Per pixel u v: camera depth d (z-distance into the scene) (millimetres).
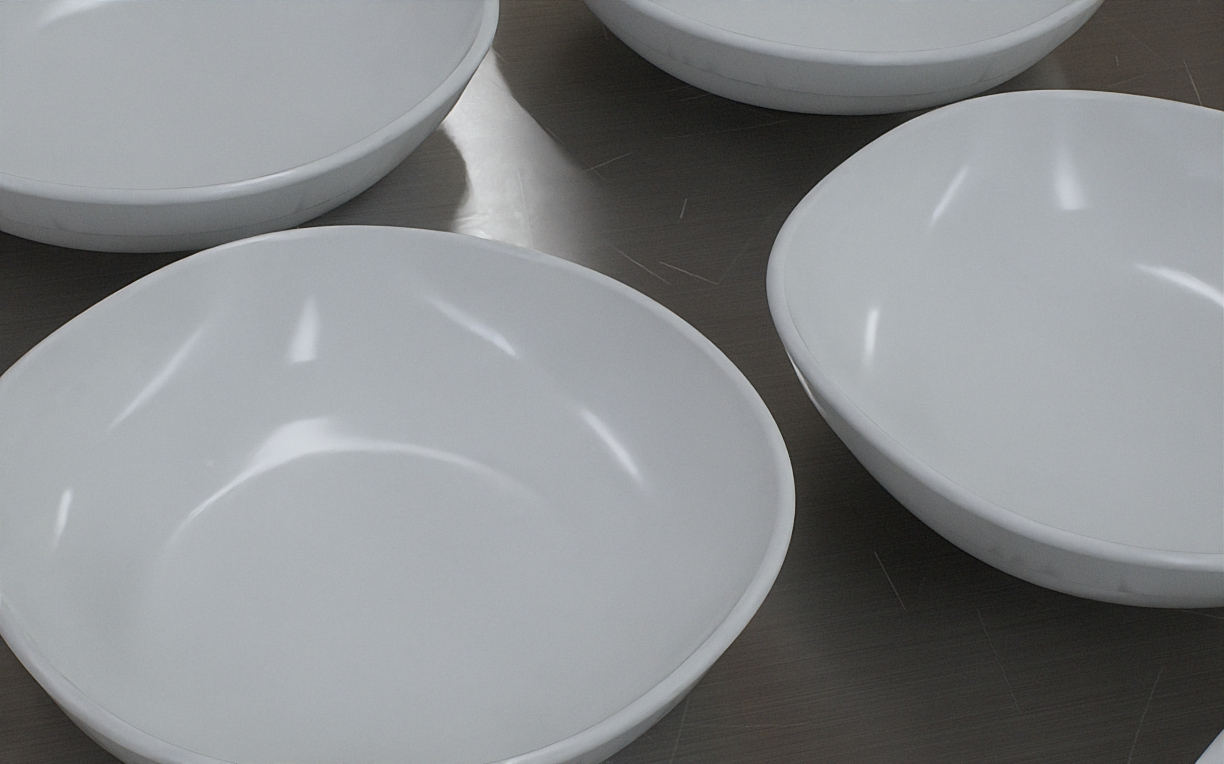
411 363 501
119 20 591
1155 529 489
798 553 492
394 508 481
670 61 571
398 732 442
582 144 583
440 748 439
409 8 583
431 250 500
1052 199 548
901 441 498
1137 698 470
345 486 485
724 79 566
